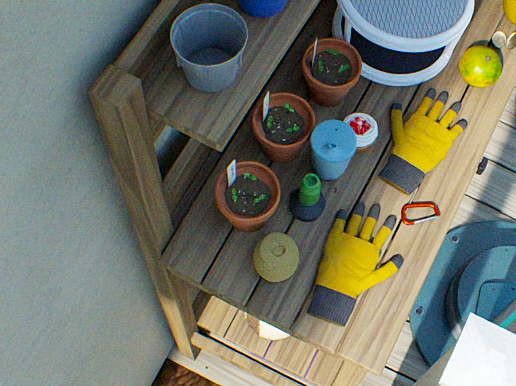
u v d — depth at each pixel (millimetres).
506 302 2152
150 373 1949
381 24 1353
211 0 1005
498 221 2356
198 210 1319
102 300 1332
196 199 1325
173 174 1237
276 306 1292
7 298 952
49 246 1011
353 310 1318
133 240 1359
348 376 1457
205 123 943
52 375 1244
